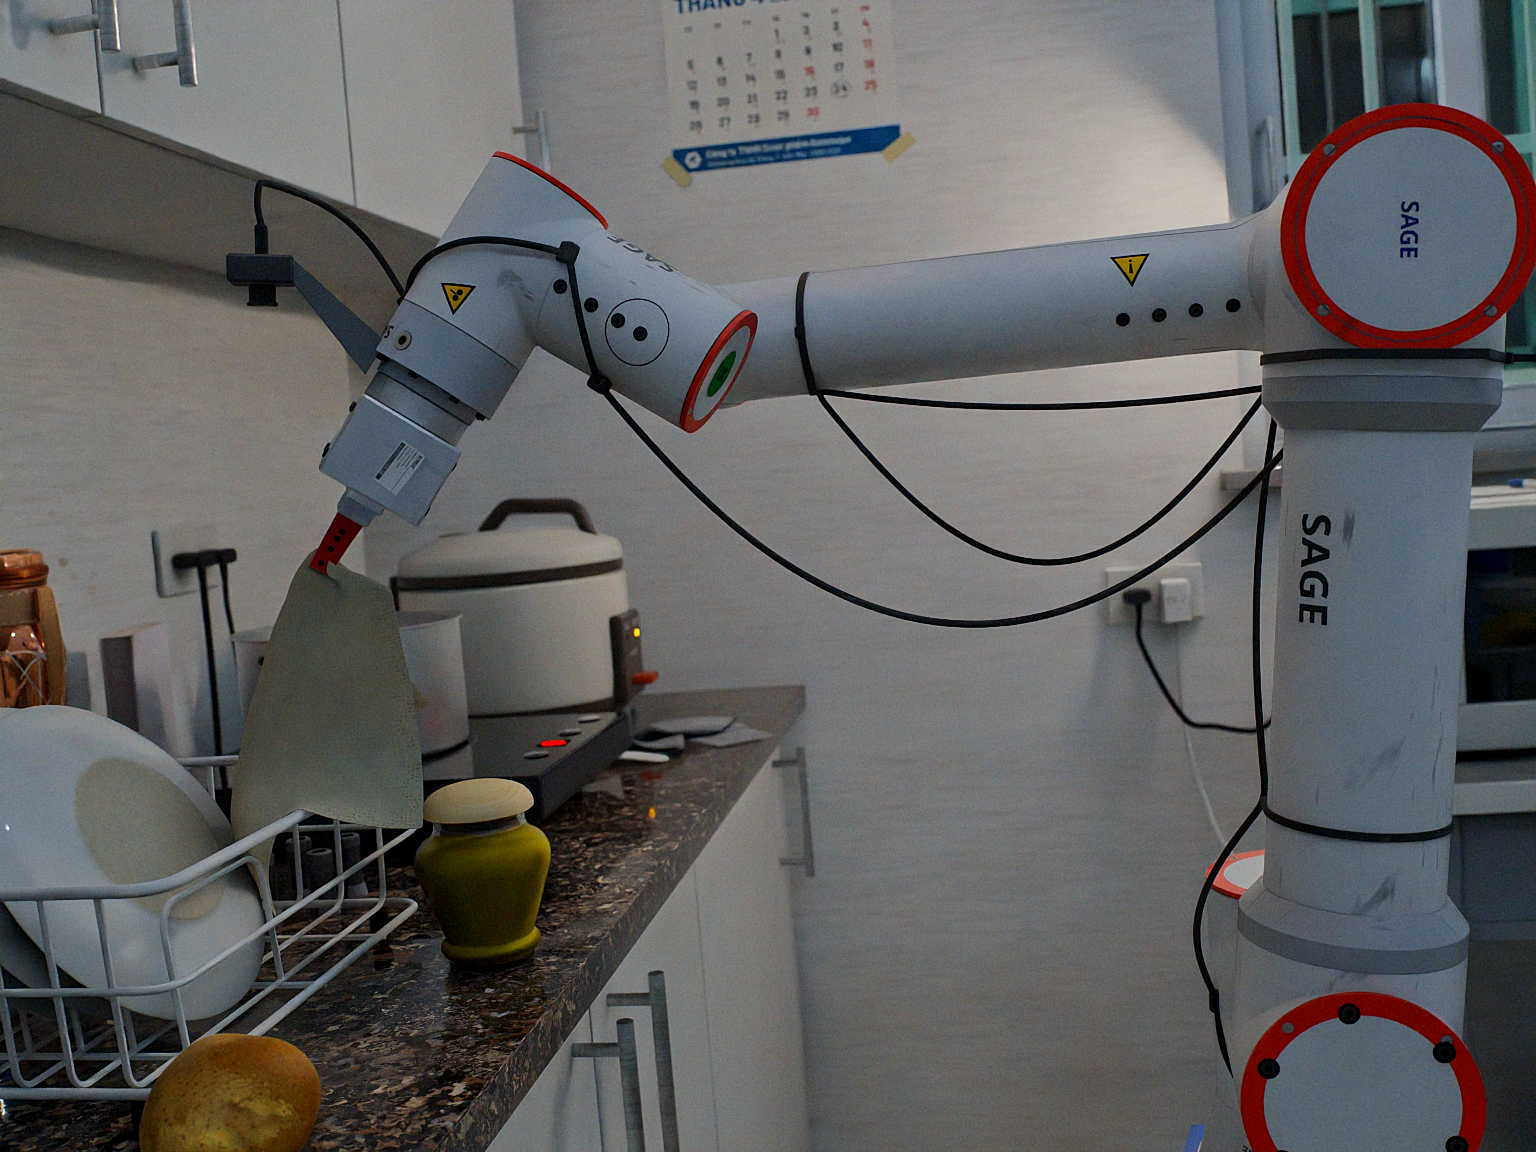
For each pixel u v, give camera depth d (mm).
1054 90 1860
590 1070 1035
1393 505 707
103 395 1463
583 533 1701
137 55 1016
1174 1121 1945
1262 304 810
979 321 886
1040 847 1942
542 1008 830
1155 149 1848
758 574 1968
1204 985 1924
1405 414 695
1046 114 1864
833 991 2000
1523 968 1861
